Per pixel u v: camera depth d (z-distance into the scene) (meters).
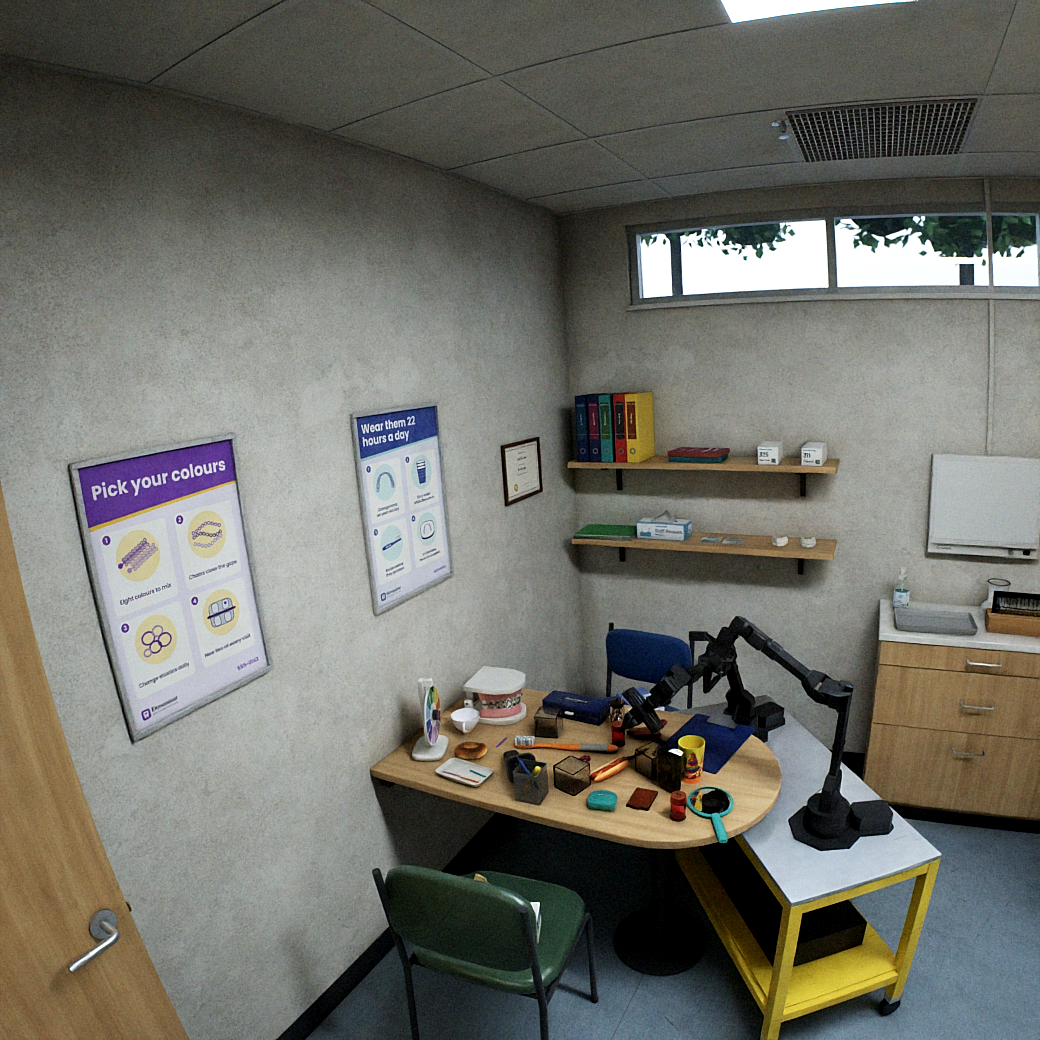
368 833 2.176
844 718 1.684
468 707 2.437
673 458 2.977
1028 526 2.472
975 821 2.571
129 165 1.268
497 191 2.615
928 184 2.359
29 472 1.170
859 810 1.778
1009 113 1.567
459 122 1.811
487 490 2.727
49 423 1.198
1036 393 2.377
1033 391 2.381
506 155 2.159
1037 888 2.151
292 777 1.866
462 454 2.553
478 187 2.506
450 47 1.323
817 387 2.807
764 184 2.612
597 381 3.273
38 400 1.172
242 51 1.197
